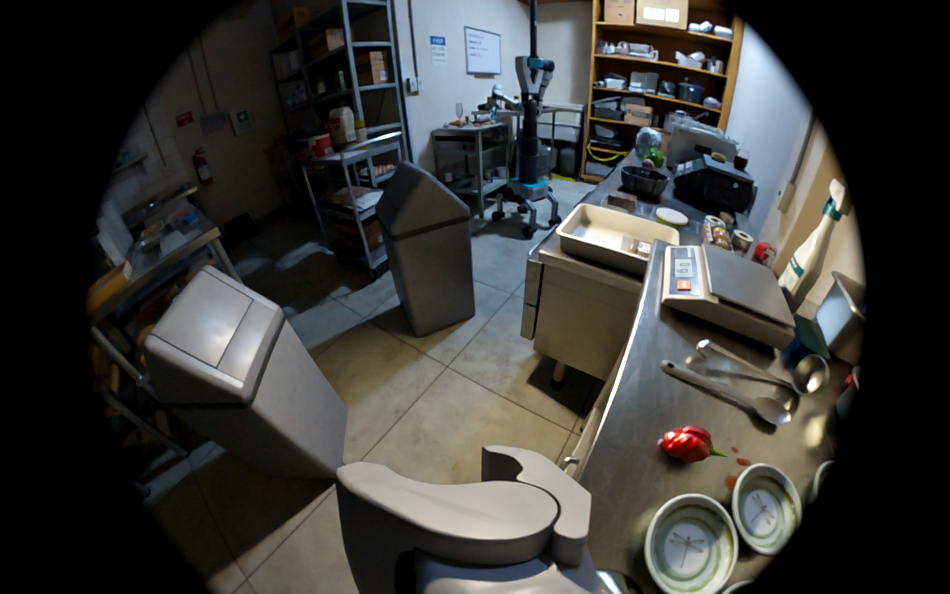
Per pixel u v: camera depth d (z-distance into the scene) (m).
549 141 3.781
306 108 2.448
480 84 2.592
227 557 0.645
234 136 2.431
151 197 1.855
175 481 0.827
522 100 1.816
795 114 0.704
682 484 0.209
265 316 0.718
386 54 1.767
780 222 0.731
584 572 0.064
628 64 2.521
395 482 0.108
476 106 2.696
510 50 2.717
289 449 0.737
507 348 1.461
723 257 0.405
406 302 1.401
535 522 0.078
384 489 0.100
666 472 0.221
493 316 1.644
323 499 0.899
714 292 0.335
